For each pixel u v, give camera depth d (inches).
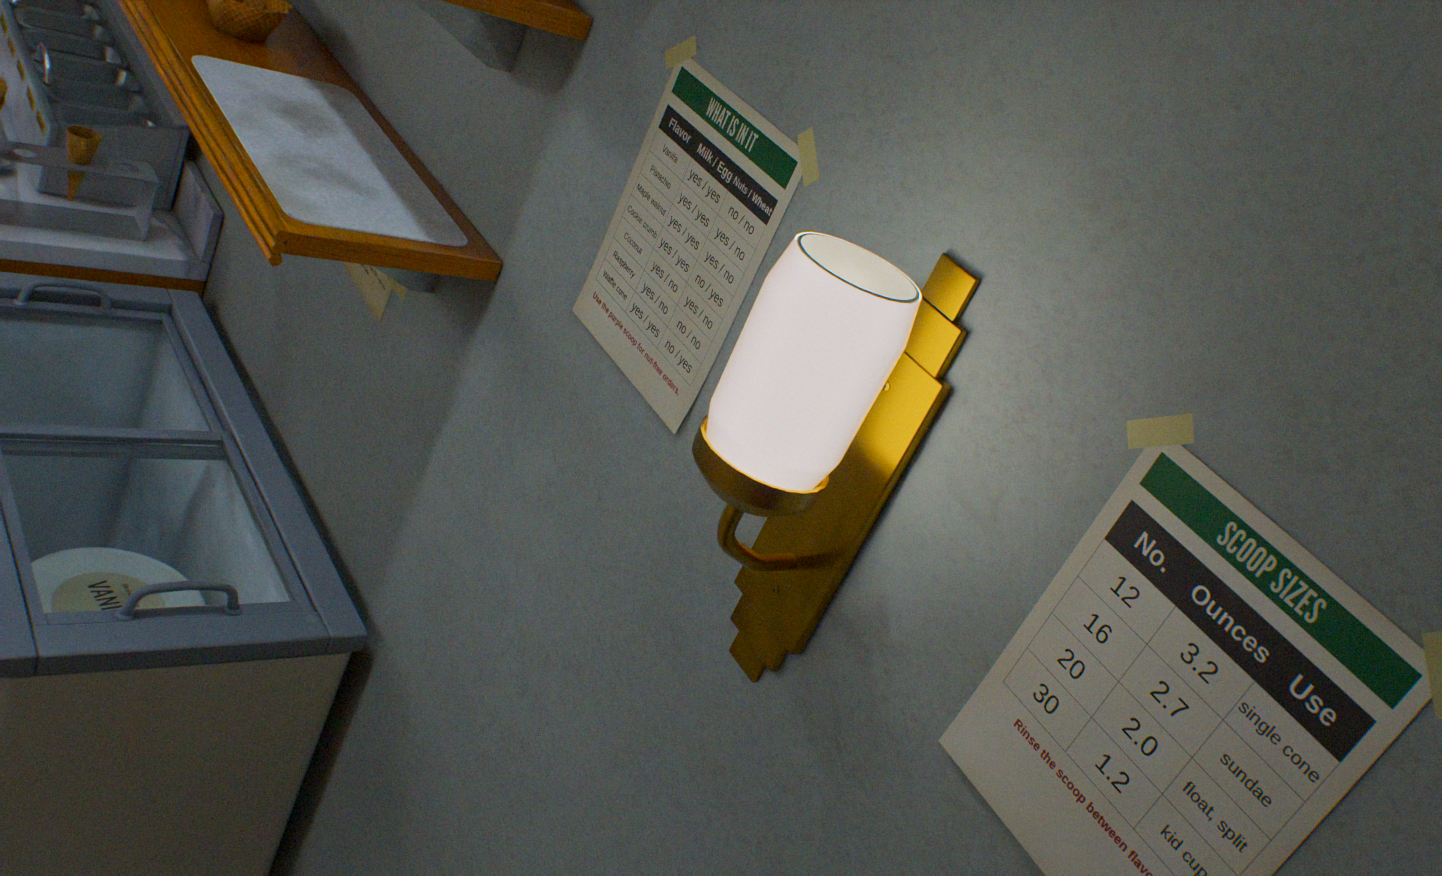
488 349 56.29
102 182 83.23
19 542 57.77
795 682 40.85
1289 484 29.02
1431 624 26.57
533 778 52.17
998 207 35.50
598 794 48.72
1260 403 29.61
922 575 37.03
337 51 69.51
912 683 37.17
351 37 68.21
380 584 63.27
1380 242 27.69
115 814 60.22
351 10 68.34
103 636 55.01
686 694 44.98
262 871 68.43
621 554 48.24
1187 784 30.54
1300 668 28.60
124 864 62.52
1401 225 27.36
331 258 51.02
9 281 74.57
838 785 39.25
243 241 79.04
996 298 35.42
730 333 43.94
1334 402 28.32
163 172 84.96
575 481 50.77
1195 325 30.91
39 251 76.69
